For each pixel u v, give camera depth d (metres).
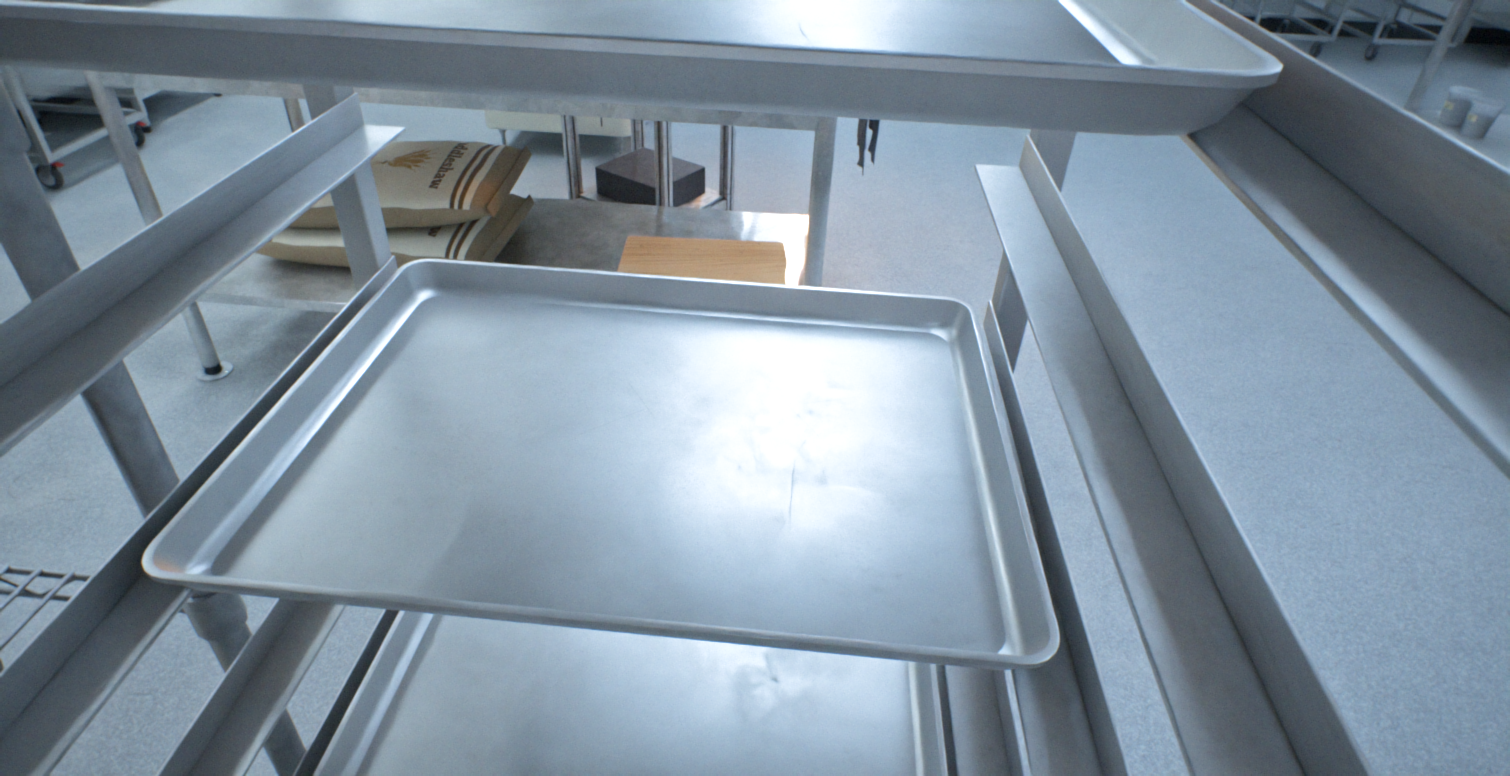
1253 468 2.104
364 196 0.643
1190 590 0.287
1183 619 0.276
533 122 3.548
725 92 0.261
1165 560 0.298
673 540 0.475
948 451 0.546
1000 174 0.590
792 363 0.623
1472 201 0.191
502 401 0.574
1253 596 0.266
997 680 0.554
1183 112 0.250
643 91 0.264
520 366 0.609
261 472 0.502
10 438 0.331
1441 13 5.862
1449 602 1.770
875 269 2.901
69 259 0.435
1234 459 2.130
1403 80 5.094
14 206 0.406
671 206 2.749
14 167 0.401
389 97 1.796
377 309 0.633
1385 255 0.201
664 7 0.384
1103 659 1.626
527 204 2.469
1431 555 1.879
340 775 0.624
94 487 1.921
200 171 3.405
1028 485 0.518
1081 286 0.450
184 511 0.450
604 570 0.455
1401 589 1.795
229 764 0.499
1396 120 0.218
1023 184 0.576
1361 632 1.699
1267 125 0.278
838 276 2.852
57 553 1.759
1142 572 0.293
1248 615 0.268
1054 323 0.427
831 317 0.671
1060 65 0.239
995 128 4.141
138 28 0.262
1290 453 2.156
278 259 2.276
